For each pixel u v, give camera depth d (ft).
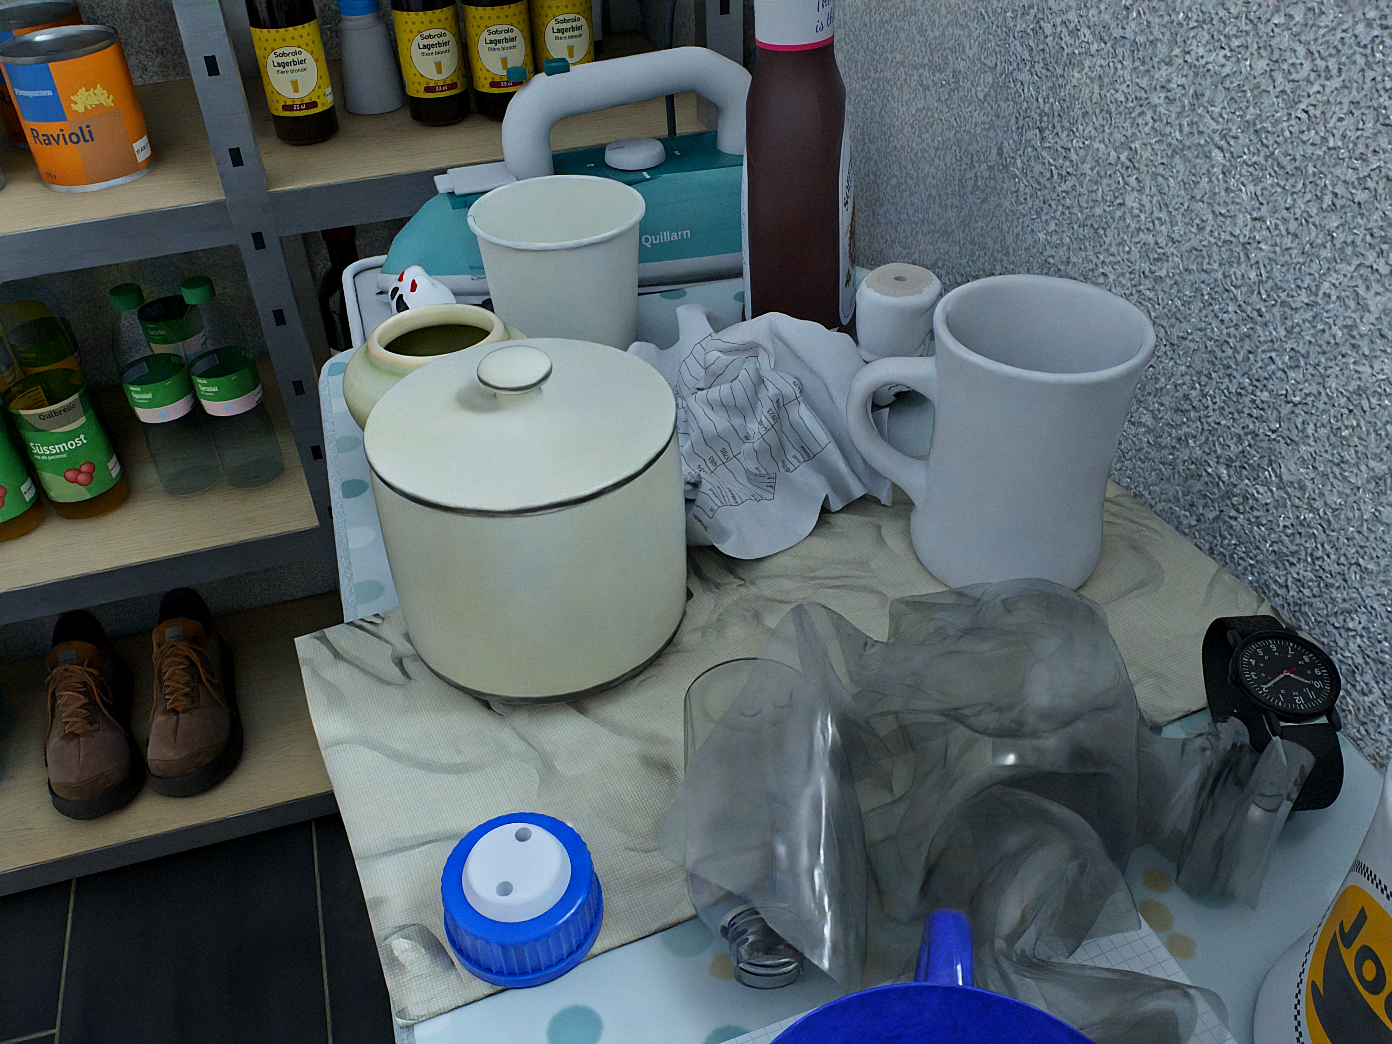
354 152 3.395
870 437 1.659
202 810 4.589
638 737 1.466
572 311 2.003
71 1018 4.187
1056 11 1.961
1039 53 2.036
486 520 1.275
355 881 4.653
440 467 1.308
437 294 2.008
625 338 2.115
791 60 1.878
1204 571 1.689
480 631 1.378
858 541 1.767
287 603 5.580
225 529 3.872
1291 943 1.214
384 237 4.722
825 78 1.900
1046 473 1.494
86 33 3.203
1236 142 1.625
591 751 1.450
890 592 1.674
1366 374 1.491
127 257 3.153
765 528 1.754
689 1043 1.149
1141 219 1.868
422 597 1.392
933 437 1.616
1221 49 1.612
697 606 1.659
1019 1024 0.770
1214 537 1.862
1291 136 1.525
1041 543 1.567
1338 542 1.601
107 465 3.883
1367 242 1.443
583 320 2.021
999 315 1.622
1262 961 1.199
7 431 3.751
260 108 3.763
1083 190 2.002
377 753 1.452
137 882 4.663
